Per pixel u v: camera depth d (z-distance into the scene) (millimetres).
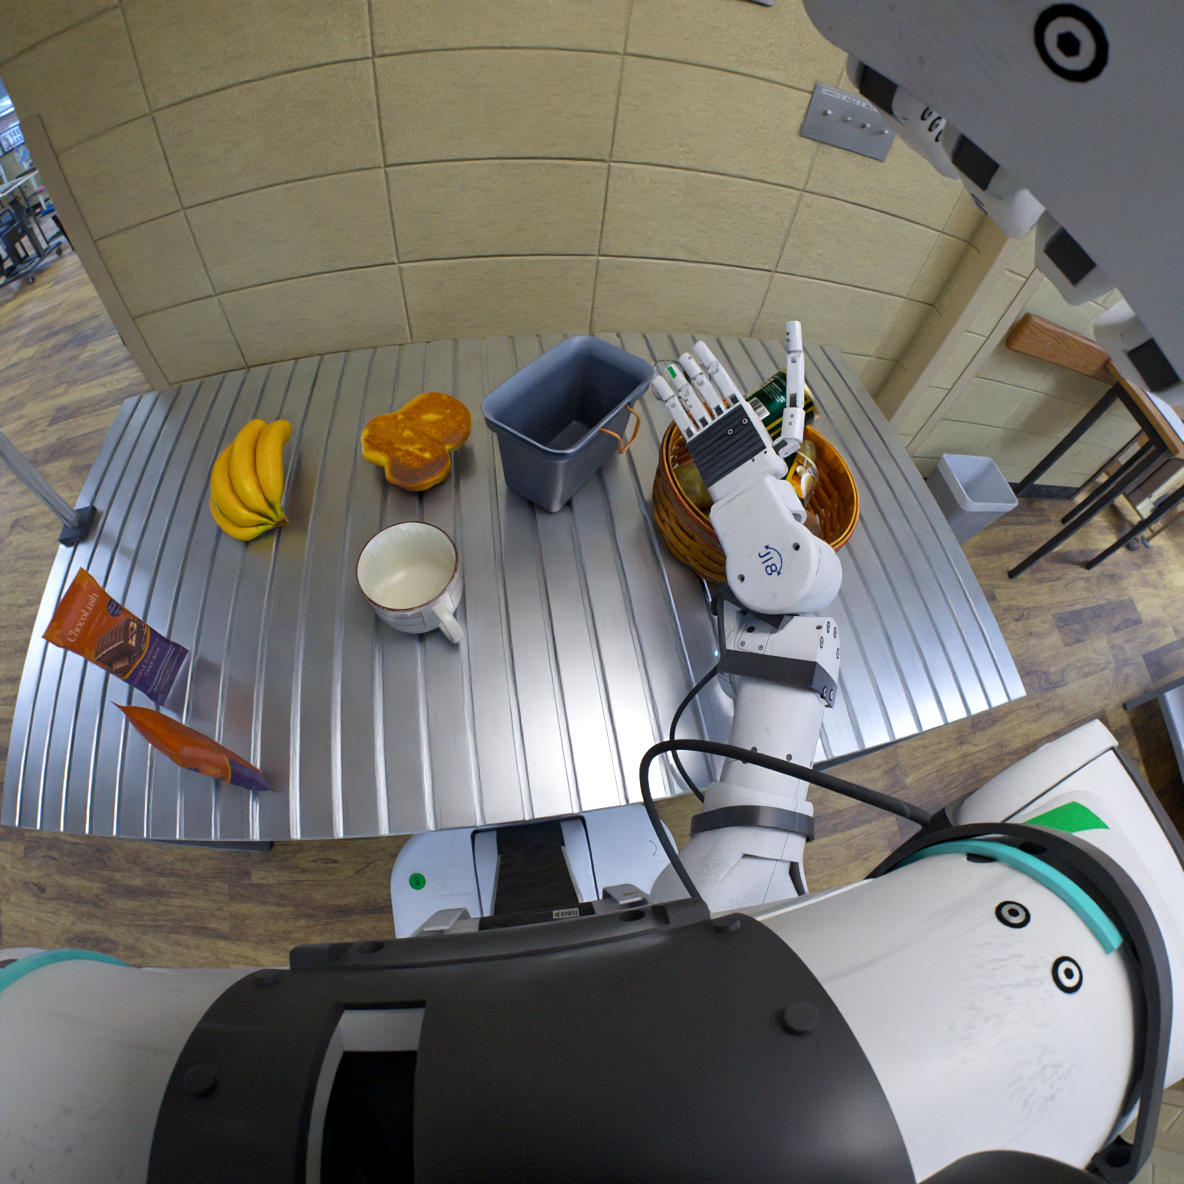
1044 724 1415
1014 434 1550
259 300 832
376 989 77
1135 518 2124
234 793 446
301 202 682
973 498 1639
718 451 478
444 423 637
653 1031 64
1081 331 1075
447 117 613
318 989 75
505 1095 53
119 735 449
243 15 355
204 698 488
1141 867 89
